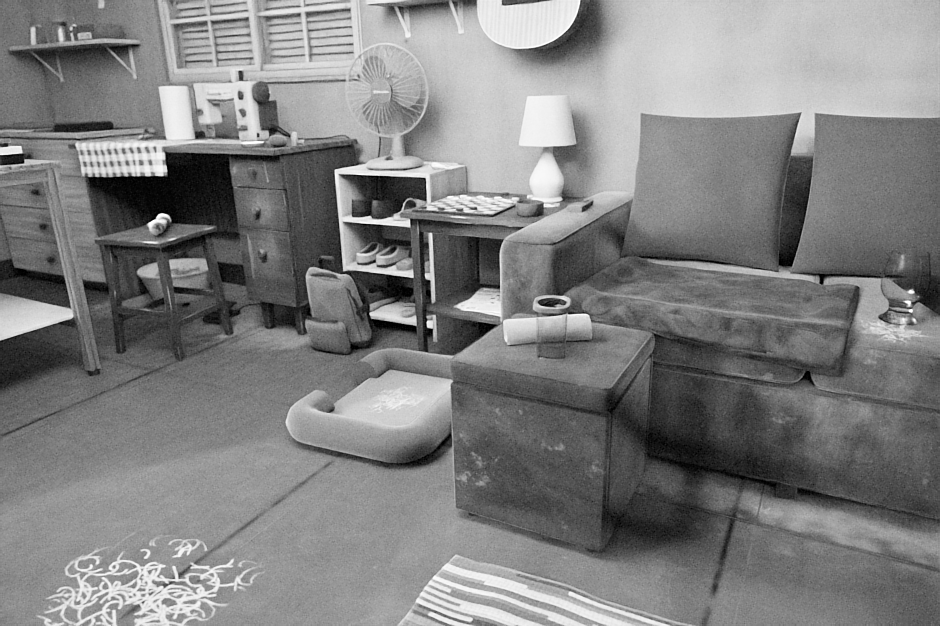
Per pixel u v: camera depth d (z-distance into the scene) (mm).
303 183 2621
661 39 2224
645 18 2228
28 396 2286
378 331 2803
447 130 2697
